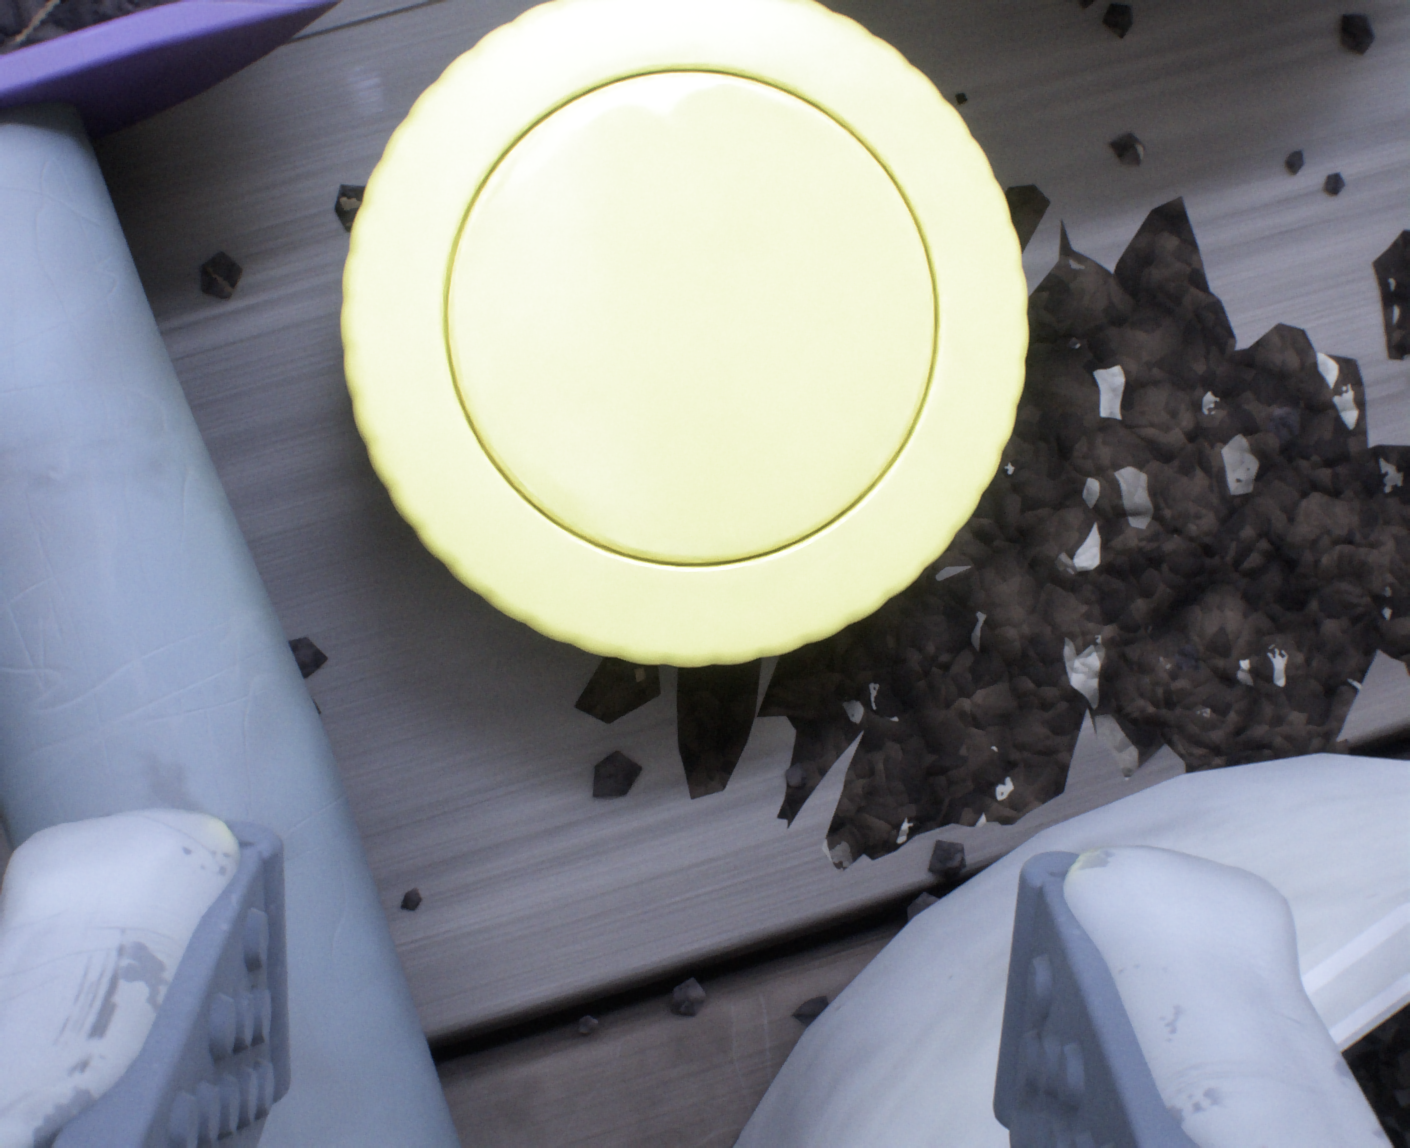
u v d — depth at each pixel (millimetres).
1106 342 259
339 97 248
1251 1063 96
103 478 200
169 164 245
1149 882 111
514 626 253
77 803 201
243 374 247
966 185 229
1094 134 261
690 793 256
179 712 202
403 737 251
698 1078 257
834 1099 228
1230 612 264
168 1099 93
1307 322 265
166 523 203
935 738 259
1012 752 260
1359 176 266
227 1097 103
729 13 225
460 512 222
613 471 223
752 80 227
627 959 256
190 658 202
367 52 248
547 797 254
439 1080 255
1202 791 246
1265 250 264
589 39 222
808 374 226
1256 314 264
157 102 232
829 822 259
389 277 220
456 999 253
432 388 221
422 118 221
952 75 258
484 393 221
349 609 250
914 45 257
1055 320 259
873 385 227
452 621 252
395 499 223
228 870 110
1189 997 101
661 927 256
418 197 221
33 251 201
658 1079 256
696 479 224
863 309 226
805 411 226
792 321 225
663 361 223
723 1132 257
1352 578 266
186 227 246
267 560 248
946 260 228
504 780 253
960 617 258
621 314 222
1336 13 265
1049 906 112
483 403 222
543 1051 256
